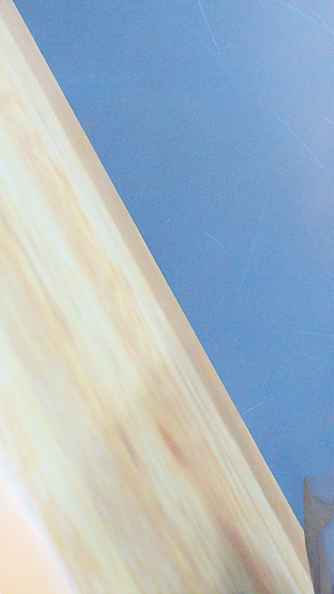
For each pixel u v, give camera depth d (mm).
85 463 79
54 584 69
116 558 77
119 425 88
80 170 109
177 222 246
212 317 241
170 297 115
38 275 88
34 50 115
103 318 96
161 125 251
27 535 70
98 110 255
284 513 113
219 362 240
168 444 94
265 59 248
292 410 235
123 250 109
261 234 242
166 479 91
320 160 242
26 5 263
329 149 242
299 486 232
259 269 241
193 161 248
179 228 246
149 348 102
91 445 82
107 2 258
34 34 261
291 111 245
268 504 110
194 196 247
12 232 88
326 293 237
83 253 99
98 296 97
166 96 252
